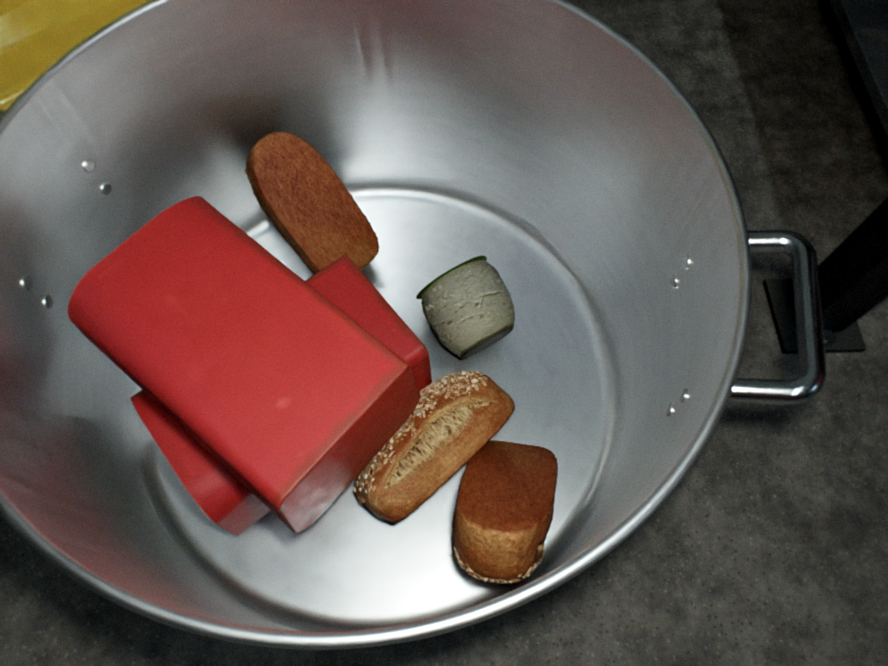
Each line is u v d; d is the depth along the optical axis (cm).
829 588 43.6
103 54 35.2
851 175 59.2
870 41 45.2
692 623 42.5
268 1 39.0
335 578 42.8
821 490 46.5
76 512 29.8
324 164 47.1
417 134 50.5
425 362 42.2
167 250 34.4
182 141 43.3
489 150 49.7
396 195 56.3
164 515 43.7
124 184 41.1
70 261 38.3
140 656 40.9
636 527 24.0
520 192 51.7
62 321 37.7
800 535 45.1
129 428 44.9
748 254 29.3
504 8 38.7
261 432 30.5
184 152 44.0
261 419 30.8
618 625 42.3
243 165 48.7
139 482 43.3
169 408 31.9
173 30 37.4
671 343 37.8
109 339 32.9
